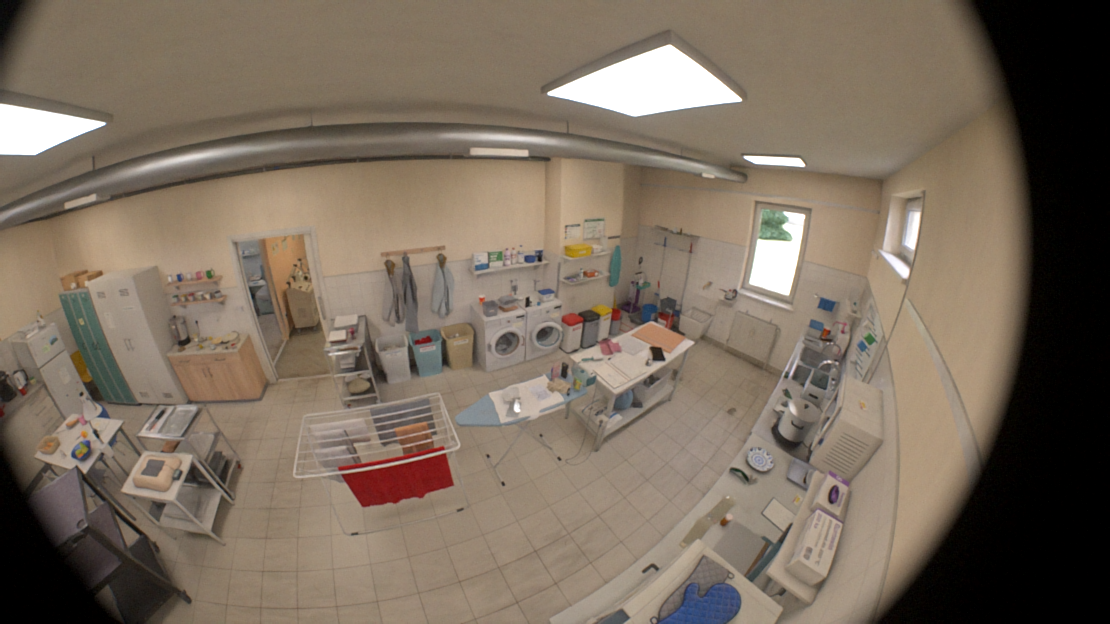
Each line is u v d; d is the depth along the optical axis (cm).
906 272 56.5
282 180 252.3
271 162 97.6
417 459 132.2
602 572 102.3
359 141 109.1
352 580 90.0
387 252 320.8
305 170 261.9
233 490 124.2
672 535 74.7
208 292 222.0
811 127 78.3
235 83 55.7
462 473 200.2
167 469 71.3
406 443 158.3
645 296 500.2
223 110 71.9
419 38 57.9
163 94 41.0
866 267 147.2
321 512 138.0
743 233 310.6
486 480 193.3
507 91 105.7
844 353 146.0
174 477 71.0
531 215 395.6
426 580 101.4
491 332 338.8
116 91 25.4
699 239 383.1
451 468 205.1
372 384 290.8
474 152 134.4
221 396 215.9
